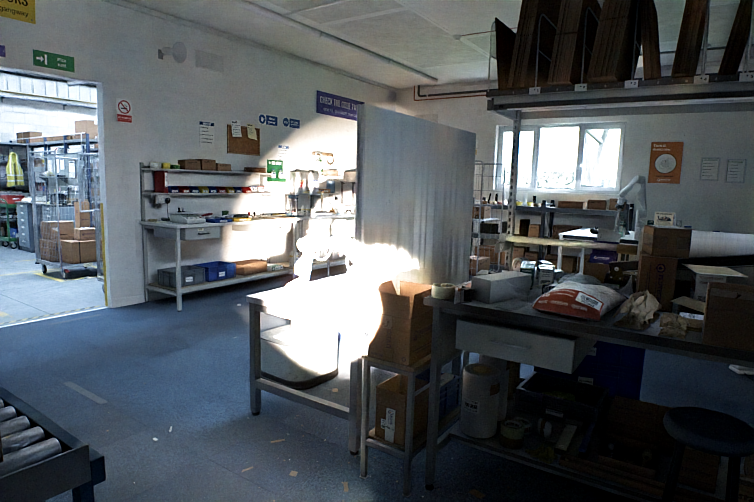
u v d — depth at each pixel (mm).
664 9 4683
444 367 3739
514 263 2583
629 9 1898
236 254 6471
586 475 1964
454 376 2580
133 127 5139
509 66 2465
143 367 3546
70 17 4506
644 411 2345
